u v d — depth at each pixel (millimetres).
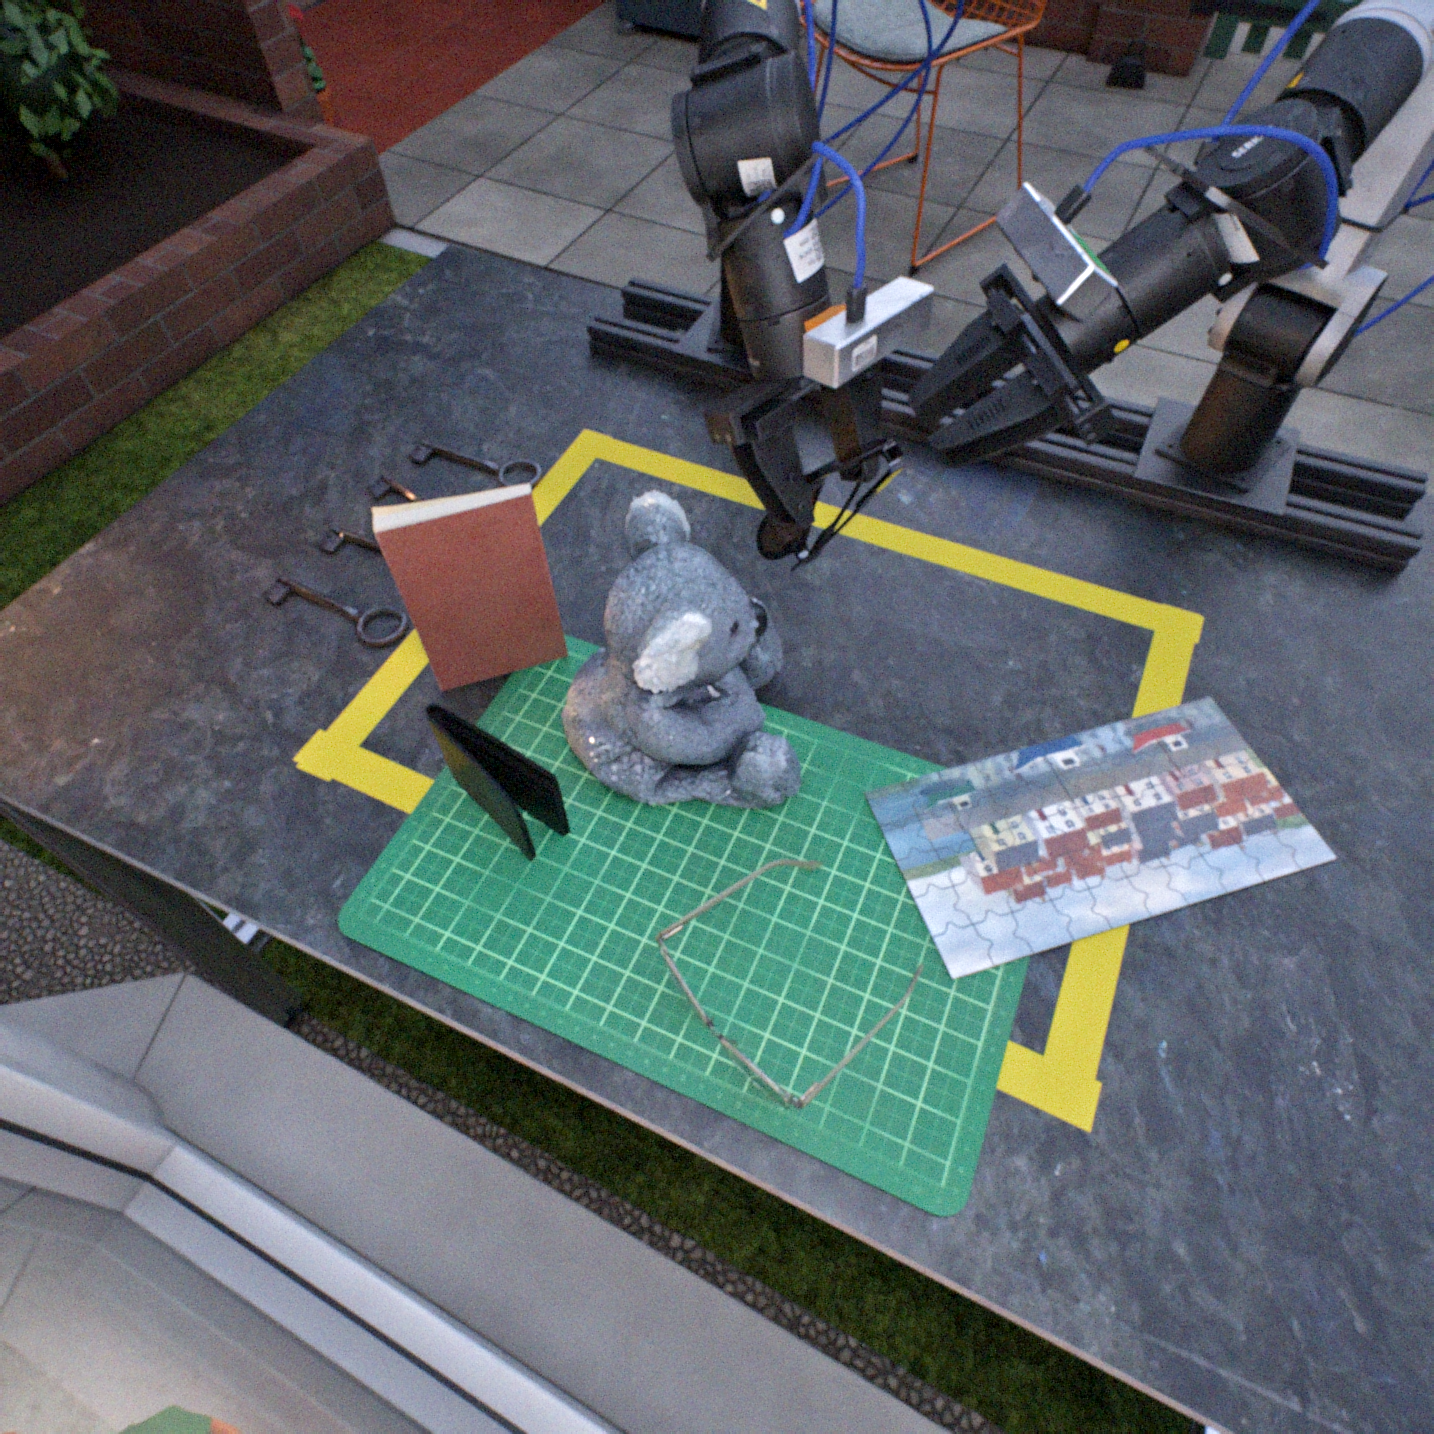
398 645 812
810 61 595
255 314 2402
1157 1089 594
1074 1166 569
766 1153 574
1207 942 649
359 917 663
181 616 834
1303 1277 536
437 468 946
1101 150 2904
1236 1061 603
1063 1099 590
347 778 734
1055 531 884
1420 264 2504
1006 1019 616
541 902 668
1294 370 786
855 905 664
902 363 991
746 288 555
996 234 2635
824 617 825
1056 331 582
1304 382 779
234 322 2357
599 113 3101
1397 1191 561
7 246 2311
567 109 3119
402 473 942
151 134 2651
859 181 488
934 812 702
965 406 994
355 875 685
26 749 753
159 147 2607
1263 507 846
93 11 2670
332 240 2530
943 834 691
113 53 2749
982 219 2683
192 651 810
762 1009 622
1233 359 805
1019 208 554
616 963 641
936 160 2888
